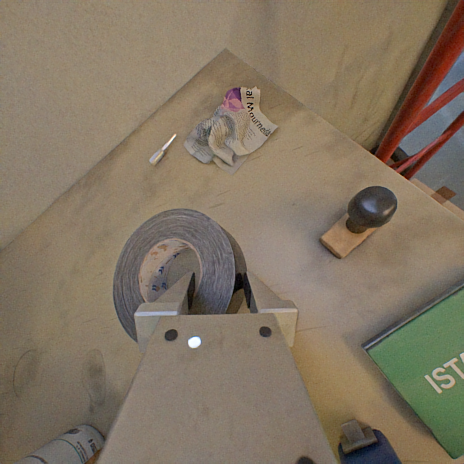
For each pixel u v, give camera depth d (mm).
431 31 569
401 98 764
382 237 178
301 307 184
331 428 156
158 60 277
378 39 478
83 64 241
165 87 307
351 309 172
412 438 142
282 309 124
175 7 247
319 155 216
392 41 511
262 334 97
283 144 233
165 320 106
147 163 294
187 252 236
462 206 861
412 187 181
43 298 289
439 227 168
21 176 291
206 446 56
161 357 84
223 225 230
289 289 191
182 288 152
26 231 343
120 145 324
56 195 339
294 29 349
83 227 302
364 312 169
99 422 216
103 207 299
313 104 526
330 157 212
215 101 284
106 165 322
